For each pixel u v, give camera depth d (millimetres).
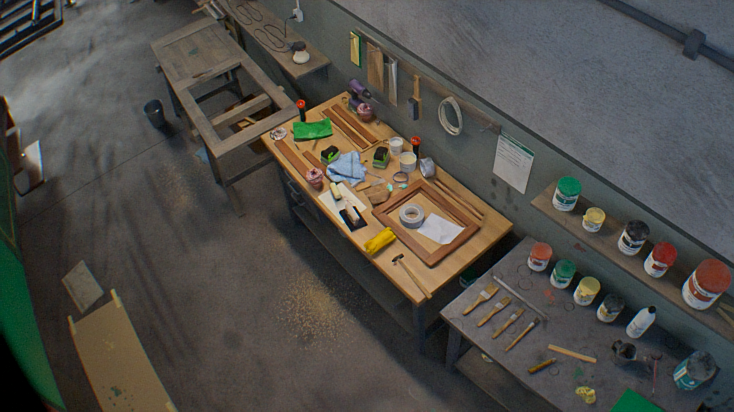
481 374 2480
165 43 3709
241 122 4155
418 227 2485
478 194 2713
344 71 3233
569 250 2359
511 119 2249
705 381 1832
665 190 1783
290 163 2719
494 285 2236
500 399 2359
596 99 1851
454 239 2413
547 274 2323
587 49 1781
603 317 2099
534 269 2326
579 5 1721
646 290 2080
